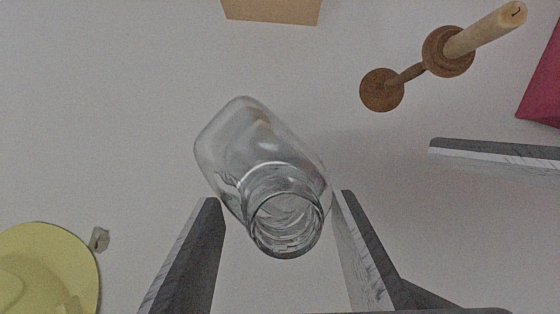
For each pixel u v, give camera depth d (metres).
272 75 0.331
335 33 0.325
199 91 0.337
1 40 0.347
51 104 0.347
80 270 0.340
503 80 0.317
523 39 0.314
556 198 0.319
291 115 0.332
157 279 0.069
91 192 0.349
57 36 0.343
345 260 0.091
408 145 0.326
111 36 0.340
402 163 0.327
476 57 0.318
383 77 0.312
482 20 0.149
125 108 0.342
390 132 0.326
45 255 0.337
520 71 0.316
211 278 0.091
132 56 0.339
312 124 0.331
